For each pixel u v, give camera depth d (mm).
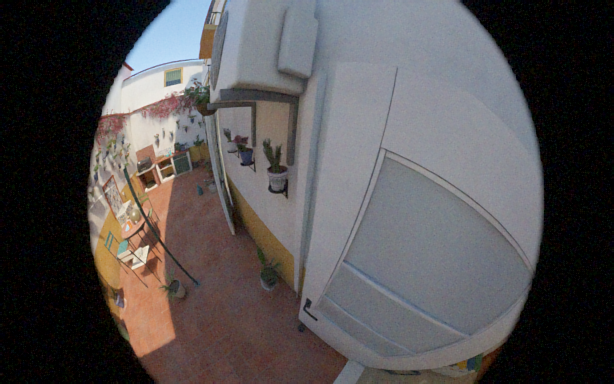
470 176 99
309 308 756
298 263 938
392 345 358
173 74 2324
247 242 2078
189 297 1016
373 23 184
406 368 376
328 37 293
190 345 557
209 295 1182
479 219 183
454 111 89
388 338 353
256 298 1390
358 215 265
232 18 145
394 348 356
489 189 77
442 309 177
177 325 636
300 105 508
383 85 142
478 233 188
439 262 308
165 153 2744
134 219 707
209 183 3324
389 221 421
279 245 1246
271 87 318
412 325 257
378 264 511
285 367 793
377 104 161
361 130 196
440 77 157
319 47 333
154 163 2259
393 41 187
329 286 479
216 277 1423
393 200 389
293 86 359
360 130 197
